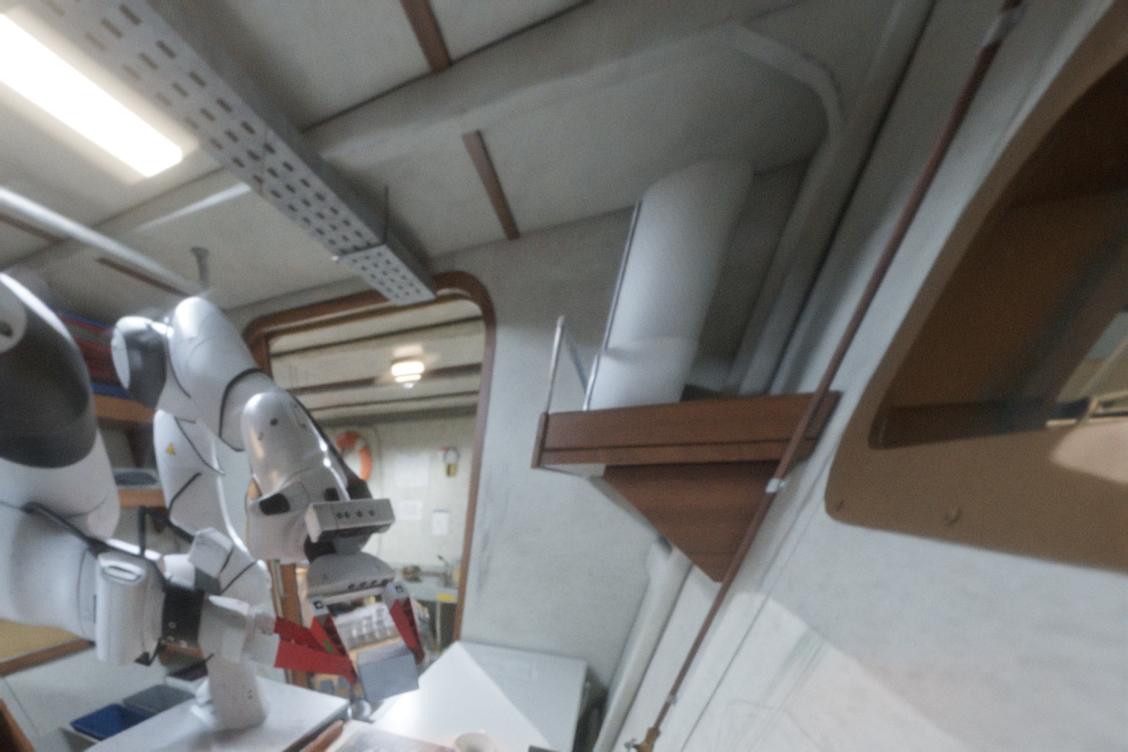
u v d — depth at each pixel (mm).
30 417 233
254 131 601
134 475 1627
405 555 4064
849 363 385
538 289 1041
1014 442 188
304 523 416
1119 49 194
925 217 330
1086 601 150
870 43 456
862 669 252
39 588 287
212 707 962
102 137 679
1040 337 264
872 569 270
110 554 295
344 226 823
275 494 396
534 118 688
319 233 844
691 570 765
